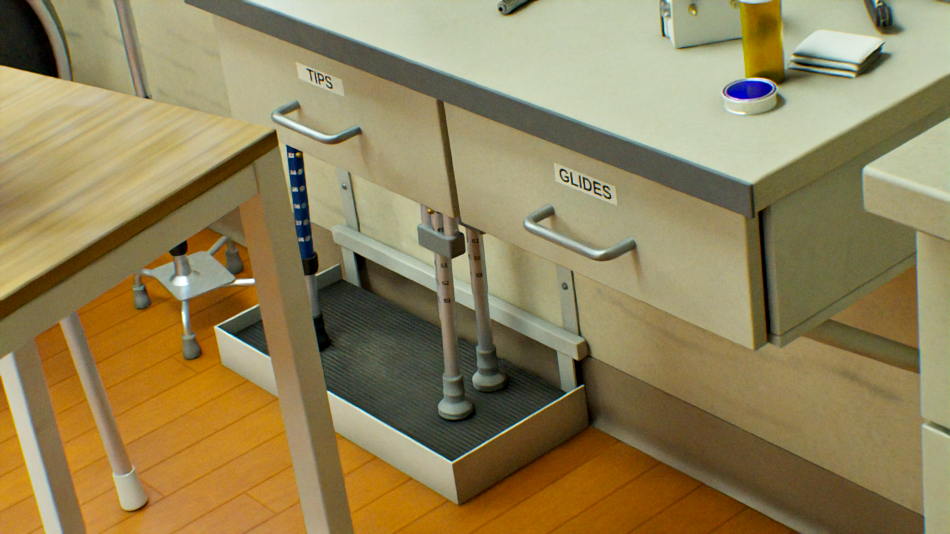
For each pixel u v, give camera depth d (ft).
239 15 6.614
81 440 9.450
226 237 10.562
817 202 5.256
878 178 4.415
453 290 8.691
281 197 5.600
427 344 9.510
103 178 5.395
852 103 5.316
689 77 5.591
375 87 6.244
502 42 5.977
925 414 4.805
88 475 9.186
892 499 7.686
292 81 6.623
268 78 6.737
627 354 8.647
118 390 9.795
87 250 5.072
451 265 8.640
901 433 7.493
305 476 6.019
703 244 5.311
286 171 10.321
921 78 5.391
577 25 6.013
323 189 10.101
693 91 5.509
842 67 5.459
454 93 5.833
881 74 5.445
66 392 9.844
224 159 5.398
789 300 5.303
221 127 5.579
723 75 5.573
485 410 8.957
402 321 9.725
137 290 10.418
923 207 4.344
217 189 5.402
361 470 8.931
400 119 6.208
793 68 5.541
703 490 8.469
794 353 7.783
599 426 8.961
